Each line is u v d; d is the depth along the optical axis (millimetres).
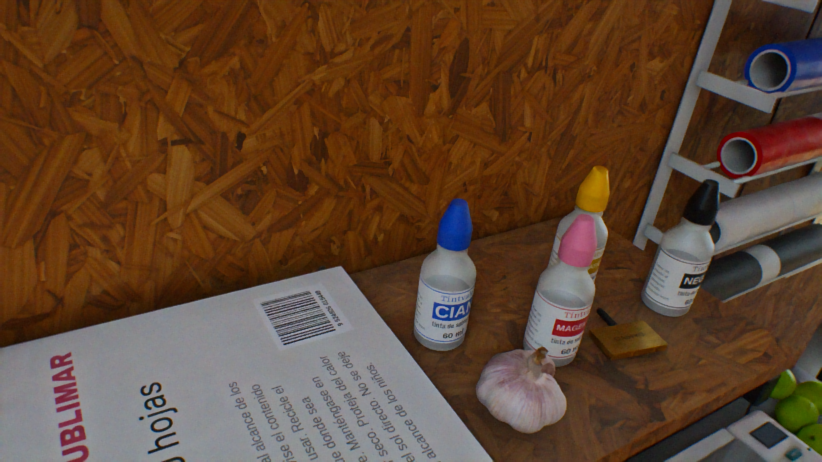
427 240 571
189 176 421
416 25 452
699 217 478
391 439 362
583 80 570
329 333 434
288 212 477
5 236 379
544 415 388
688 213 484
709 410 454
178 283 459
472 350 469
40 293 408
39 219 384
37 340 406
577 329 441
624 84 603
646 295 527
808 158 699
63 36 342
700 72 643
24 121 353
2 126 348
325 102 445
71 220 395
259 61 405
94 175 388
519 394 389
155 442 348
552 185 624
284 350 416
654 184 709
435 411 382
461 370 450
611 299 536
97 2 342
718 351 489
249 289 467
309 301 461
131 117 382
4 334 410
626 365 468
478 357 463
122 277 433
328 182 482
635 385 451
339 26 422
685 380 459
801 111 808
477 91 513
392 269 548
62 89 355
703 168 664
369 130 477
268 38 401
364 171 494
